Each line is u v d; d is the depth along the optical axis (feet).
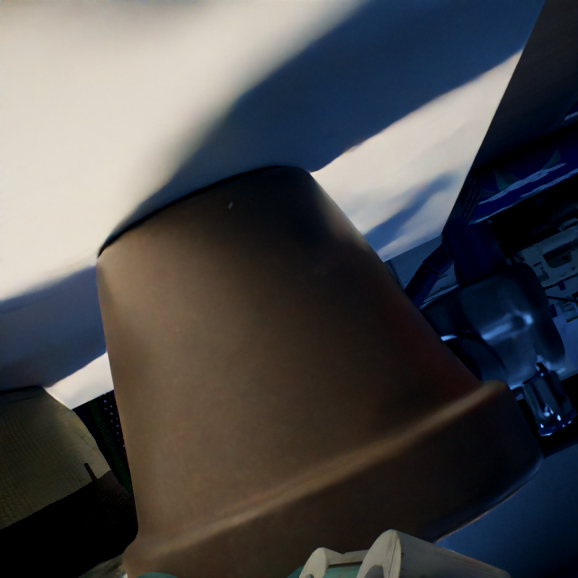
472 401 0.862
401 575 0.464
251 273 0.865
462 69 0.912
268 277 0.865
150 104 0.632
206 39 0.570
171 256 0.882
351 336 0.858
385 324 0.881
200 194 0.896
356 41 0.695
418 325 0.916
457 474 0.817
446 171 1.473
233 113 0.728
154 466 0.884
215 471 0.840
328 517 0.791
